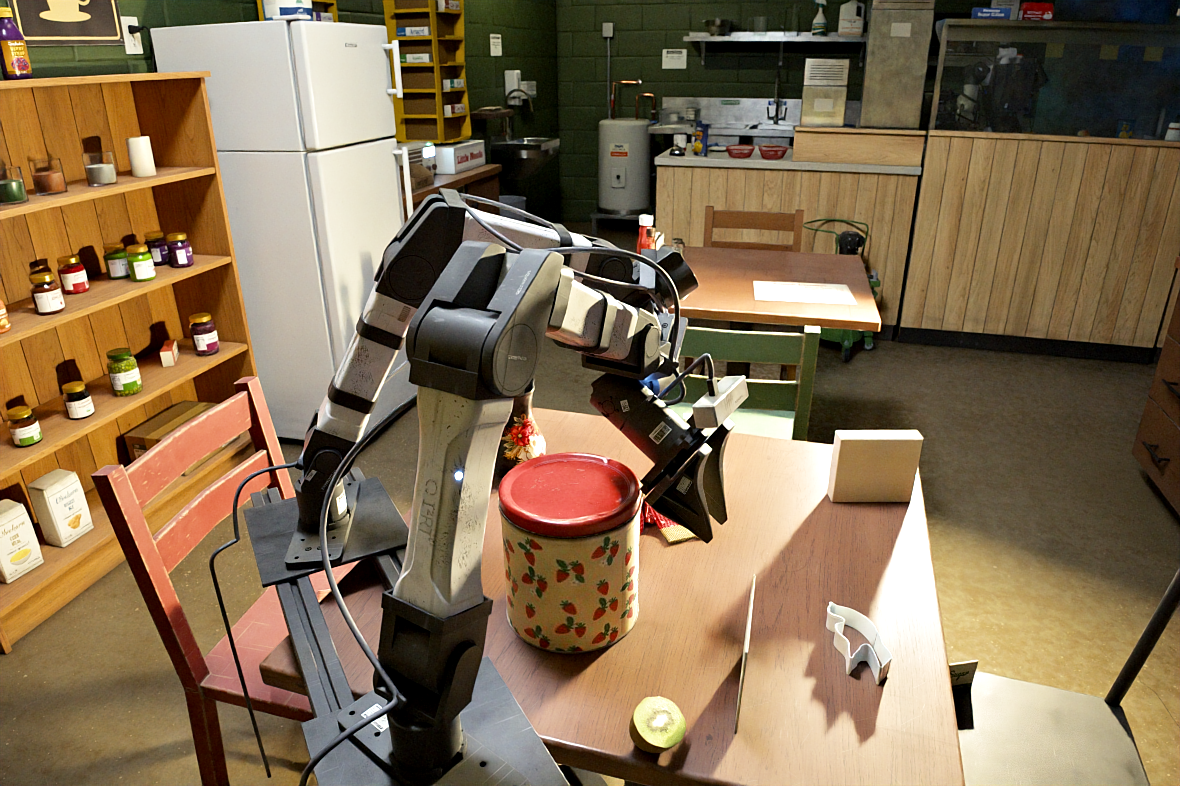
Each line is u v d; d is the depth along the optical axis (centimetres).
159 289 265.6
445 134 387.2
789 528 111.2
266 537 101.5
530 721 78.7
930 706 79.7
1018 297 378.8
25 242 214.3
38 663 188.0
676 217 411.0
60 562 208.0
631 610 90.7
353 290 274.7
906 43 360.0
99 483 108.3
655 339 82.5
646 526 112.0
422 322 61.3
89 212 234.3
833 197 385.9
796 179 387.2
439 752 65.2
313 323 272.8
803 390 170.9
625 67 643.8
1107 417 317.8
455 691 63.1
